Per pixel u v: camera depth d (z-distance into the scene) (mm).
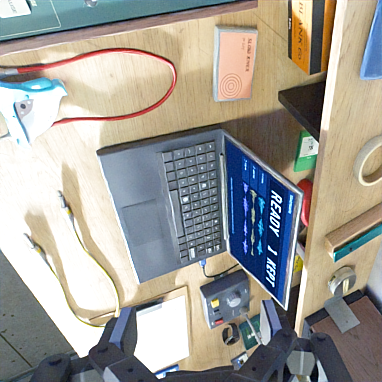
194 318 1065
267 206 696
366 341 949
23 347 1773
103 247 739
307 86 754
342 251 762
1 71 471
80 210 662
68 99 542
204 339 1167
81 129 577
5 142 532
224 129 691
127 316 205
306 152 870
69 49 504
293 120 800
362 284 1050
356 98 571
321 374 178
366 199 774
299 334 1030
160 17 464
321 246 795
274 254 759
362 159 653
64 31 423
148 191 692
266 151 813
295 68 719
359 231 774
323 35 619
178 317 1013
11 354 1760
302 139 837
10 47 404
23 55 482
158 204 723
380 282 1020
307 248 790
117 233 736
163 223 759
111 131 604
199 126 685
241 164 694
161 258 818
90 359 171
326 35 623
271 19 632
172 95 621
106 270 780
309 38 611
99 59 531
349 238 769
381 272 1001
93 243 720
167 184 704
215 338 1200
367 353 928
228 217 832
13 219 608
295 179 924
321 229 752
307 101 717
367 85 567
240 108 709
